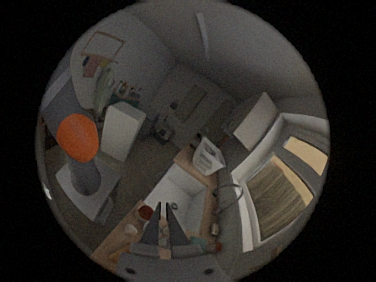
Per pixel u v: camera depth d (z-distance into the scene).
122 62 1.073
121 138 1.179
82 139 0.147
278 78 0.437
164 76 2.532
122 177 1.223
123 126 1.091
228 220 0.477
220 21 0.232
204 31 0.507
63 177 0.171
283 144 0.594
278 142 0.666
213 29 0.418
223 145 1.884
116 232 0.189
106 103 1.319
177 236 0.056
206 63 1.483
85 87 0.761
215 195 0.820
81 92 0.740
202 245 0.315
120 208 0.838
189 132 2.994
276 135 0.694
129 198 1.045
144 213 0.360
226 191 0.792
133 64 1.330
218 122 2.196
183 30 0.638
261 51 0.321
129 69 1.364
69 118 0.092
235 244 0.243
